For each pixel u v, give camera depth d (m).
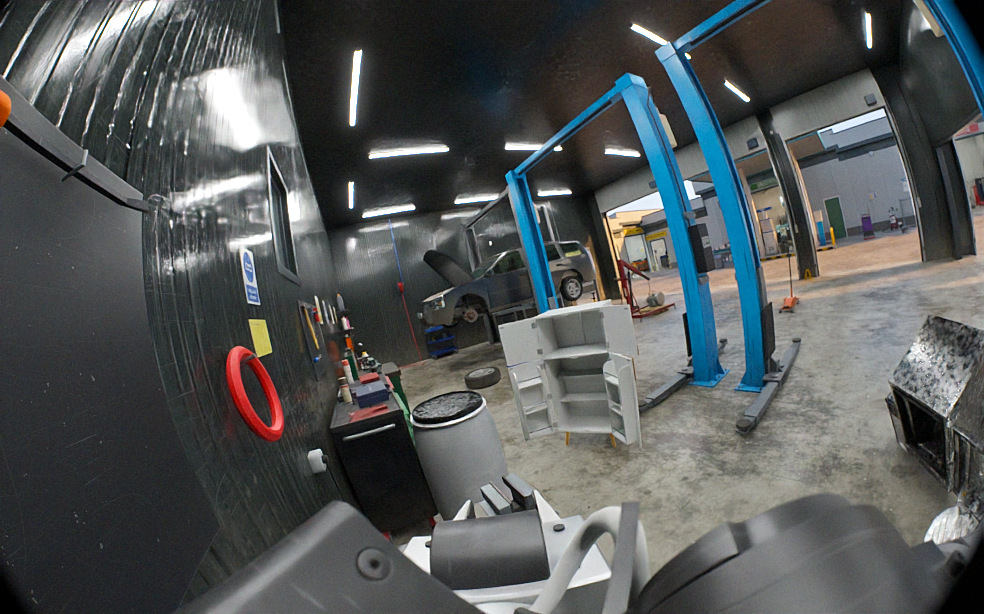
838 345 1.974
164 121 0.373
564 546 0.110
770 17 1.855
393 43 2.537
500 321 9.991
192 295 0.512
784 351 2.569
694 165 7.220
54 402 0.094
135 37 0.187
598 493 1.800
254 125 1.161
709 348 2.772
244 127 0.995
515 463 2.519
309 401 1.470
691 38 1.917
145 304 0.317
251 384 0.758
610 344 2.214
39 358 0.085
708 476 1.500
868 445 0.770
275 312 1.255
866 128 5.314
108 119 0.194
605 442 2.439
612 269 11.618
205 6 0.406
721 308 5.467
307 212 3.521
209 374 0.518
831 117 3.190
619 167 8.661
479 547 0.100
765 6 1.695
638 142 6.736
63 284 0.135
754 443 1.551
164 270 0.403
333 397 2.373
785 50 2.431
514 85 3.843
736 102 4.527
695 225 2.656
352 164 5.031
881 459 0.603
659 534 1.229
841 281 3.641
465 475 1.509
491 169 7.075
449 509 1.542
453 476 1.509
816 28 1.618
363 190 6.341
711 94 4.291
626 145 6.867
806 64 2.580
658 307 7.027
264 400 0.826
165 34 0.277
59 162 0.102
